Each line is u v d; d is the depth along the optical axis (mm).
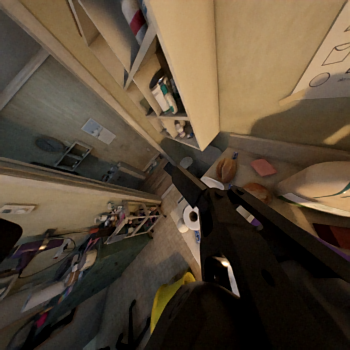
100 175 1908
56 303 822
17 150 1132
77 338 1077
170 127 593
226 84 282
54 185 623
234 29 189
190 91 250
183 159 1301
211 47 221
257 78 224
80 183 758
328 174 162
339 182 151
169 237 1301
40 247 668
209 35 204
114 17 267
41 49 895
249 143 384
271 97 234
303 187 198
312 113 207
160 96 378
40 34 352
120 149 1878
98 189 843
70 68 435
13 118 1006
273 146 320
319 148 242
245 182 378
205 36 201
